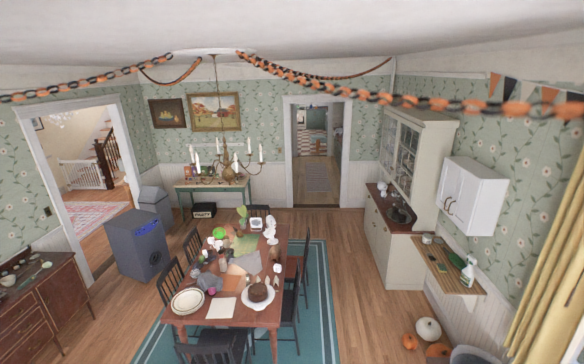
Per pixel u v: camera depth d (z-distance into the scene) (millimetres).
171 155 5292
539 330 1512
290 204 5507
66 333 2991
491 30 1432
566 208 1394
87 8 652
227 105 4831
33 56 1920
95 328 3037
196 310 2281
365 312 3105
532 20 1132
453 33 1503
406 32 1374
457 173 2269
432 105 874
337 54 3312
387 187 4185
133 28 950
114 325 3065
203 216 5229
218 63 4515
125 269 3703
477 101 752
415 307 3143
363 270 3747
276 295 2401
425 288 3313
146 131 4994
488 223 2095
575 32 1418
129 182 4685
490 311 2164
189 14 762
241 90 4724
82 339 2916
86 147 7292
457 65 2620
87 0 585
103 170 6562
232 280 2588
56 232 3174
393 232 3057
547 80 1645
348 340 2793
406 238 3104
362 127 4825
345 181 5228
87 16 737
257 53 2543
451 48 2602
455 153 2663
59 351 2797
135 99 4677
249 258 2869
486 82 2200
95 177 6742
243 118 4911
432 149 2687
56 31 950
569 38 1474
